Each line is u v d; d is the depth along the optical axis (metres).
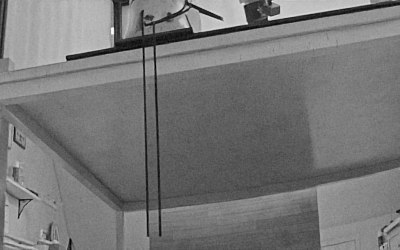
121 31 2.741
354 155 1.891
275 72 1.246
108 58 1.212
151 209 2.340
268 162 1.895
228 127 1.563
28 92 1.262
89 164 1.865
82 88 1.226
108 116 1.476
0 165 1.588
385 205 4.647
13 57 1.558
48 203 5.123
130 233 5.413
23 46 1.610
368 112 1.497
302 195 2.302
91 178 1.963
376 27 1.031
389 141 1.772
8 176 4.078
